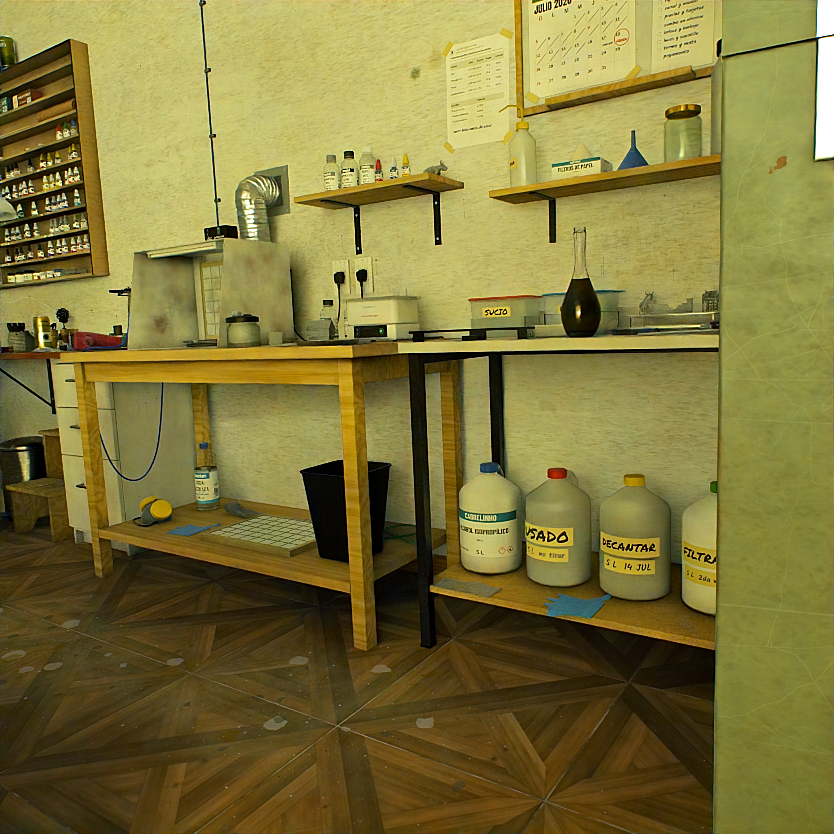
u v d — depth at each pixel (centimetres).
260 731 149.6
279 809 124.9
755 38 25.6
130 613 217.0
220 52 263.9
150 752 143.7
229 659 183.4
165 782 133.8
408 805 124.5
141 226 302.5
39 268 349.6
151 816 124.4
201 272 256.0
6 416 387.7
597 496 204.2
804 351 26.2
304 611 212.9
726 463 28.0
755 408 27.3
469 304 219.3
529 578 185.2
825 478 26.5
